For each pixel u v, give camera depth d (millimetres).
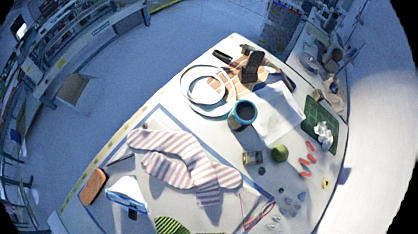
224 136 475
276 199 385
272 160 443
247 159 406
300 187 398
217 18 2126
